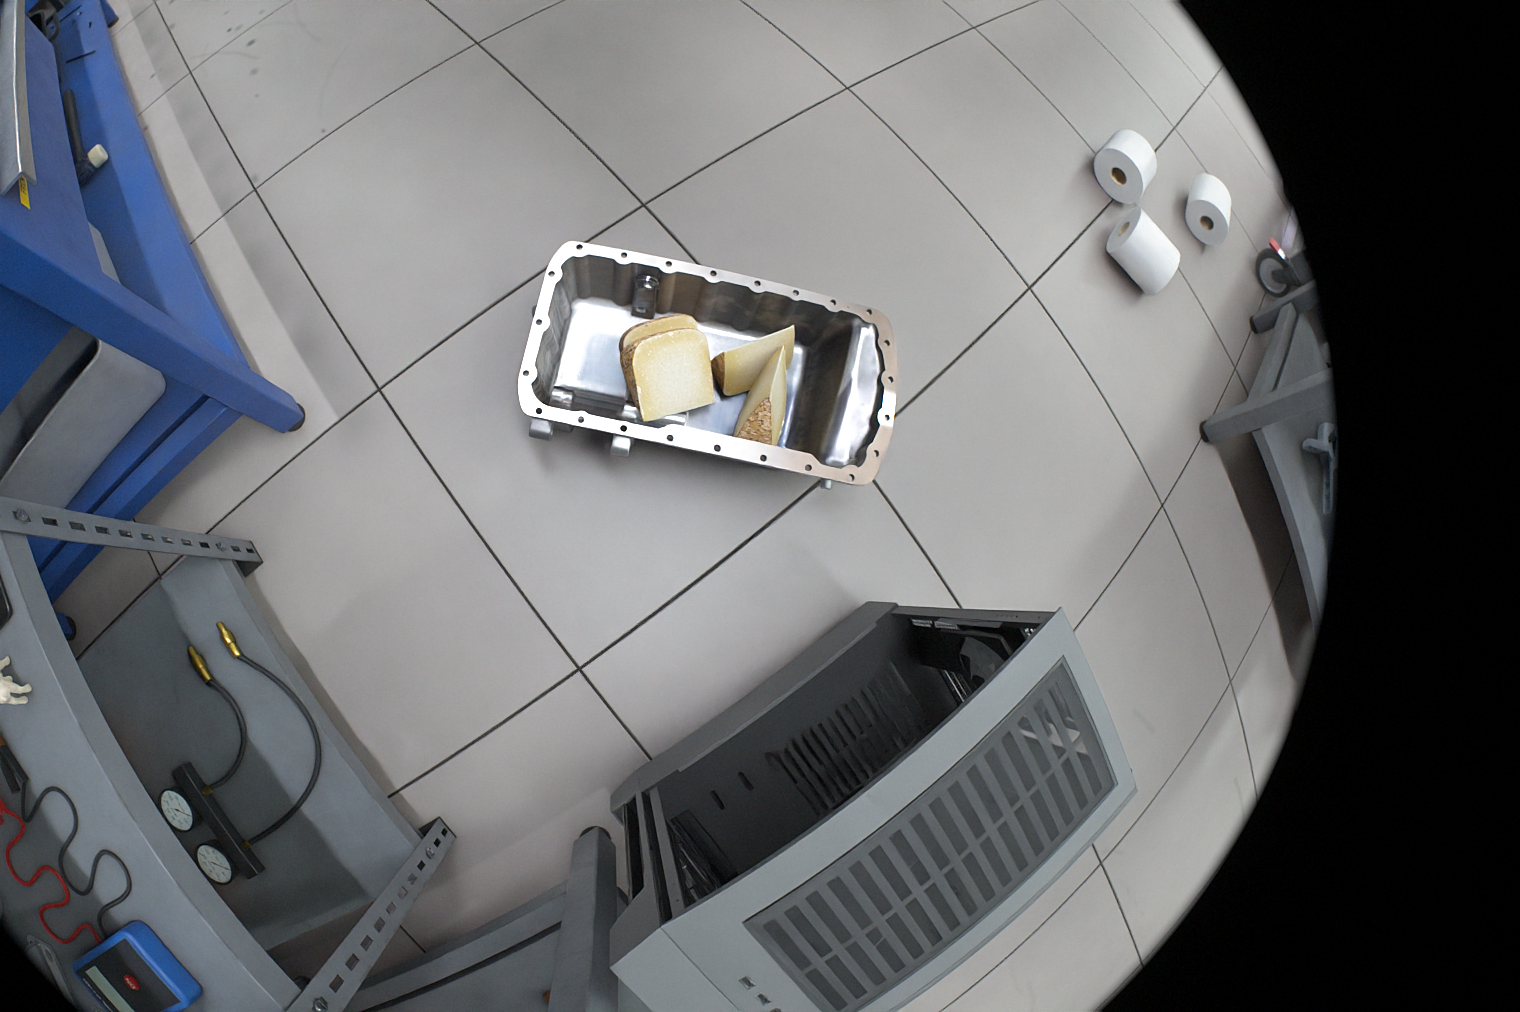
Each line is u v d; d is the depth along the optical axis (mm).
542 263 927
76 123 817
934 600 834
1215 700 768
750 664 831
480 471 881
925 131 957
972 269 912
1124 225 869
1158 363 879
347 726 830
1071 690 389
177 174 990
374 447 891
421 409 897
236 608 740
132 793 359
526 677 837
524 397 763
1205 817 723
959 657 571
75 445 649
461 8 1024
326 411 901
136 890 329
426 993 606
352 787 702
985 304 902
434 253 935
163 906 327
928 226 925
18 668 358
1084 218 928
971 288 907
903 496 859
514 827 802
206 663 729
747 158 949
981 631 513
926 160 946
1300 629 768
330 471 887
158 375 719
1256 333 880
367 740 826
